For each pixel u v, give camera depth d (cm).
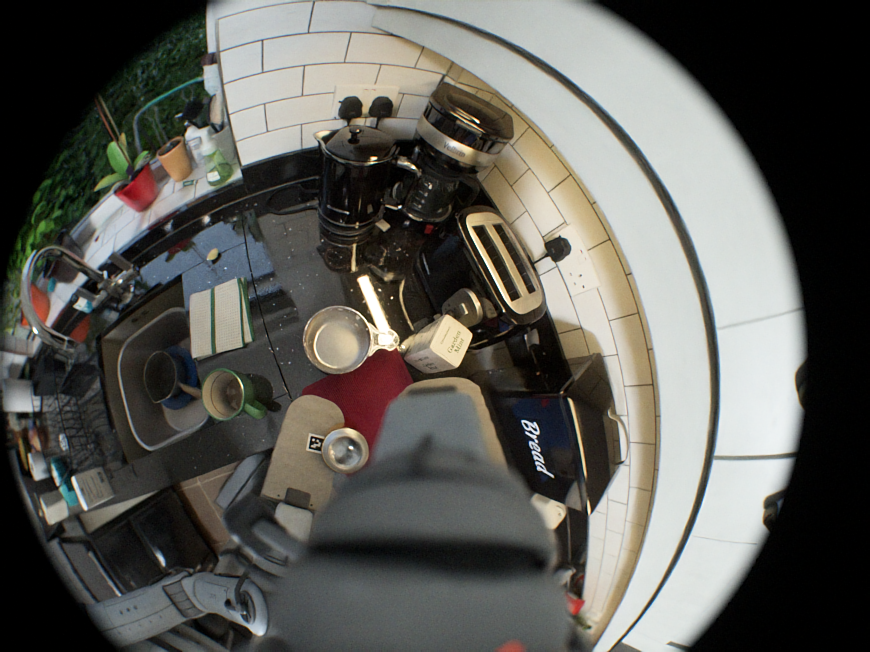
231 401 38.1
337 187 34.3
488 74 9.3
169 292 39.0
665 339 9.3
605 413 31.3
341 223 44.4
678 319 7.9
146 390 42.7
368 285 49.3
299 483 26.7
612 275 32.2
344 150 27.5
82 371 21.9
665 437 10.0
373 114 32.4
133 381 37.6
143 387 41.6
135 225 26.8
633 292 29.1
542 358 57.9
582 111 6.4
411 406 9.7
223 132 25.9
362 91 26.5
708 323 5.6
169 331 45.1
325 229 47.9
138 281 31.9
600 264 33.8
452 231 37.0
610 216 10.0
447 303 46.0
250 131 25.7
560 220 37.5
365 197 37.6
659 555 8.0
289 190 46.1
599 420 31.0
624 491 38.5
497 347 57.1
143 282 32.6
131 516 40.4
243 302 40.7
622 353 35.6
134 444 33.6
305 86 21.0
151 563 34.3
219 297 39.1
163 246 34.8
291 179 45.2
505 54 6.4
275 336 42.8
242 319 40.3
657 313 9.4
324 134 28.6
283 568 14.6
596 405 31.5
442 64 21.9
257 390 40.6
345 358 46.0
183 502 91.2
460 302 42.0
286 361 42.9
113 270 26.8
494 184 47.6
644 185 6.3
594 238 32.4
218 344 38.3
